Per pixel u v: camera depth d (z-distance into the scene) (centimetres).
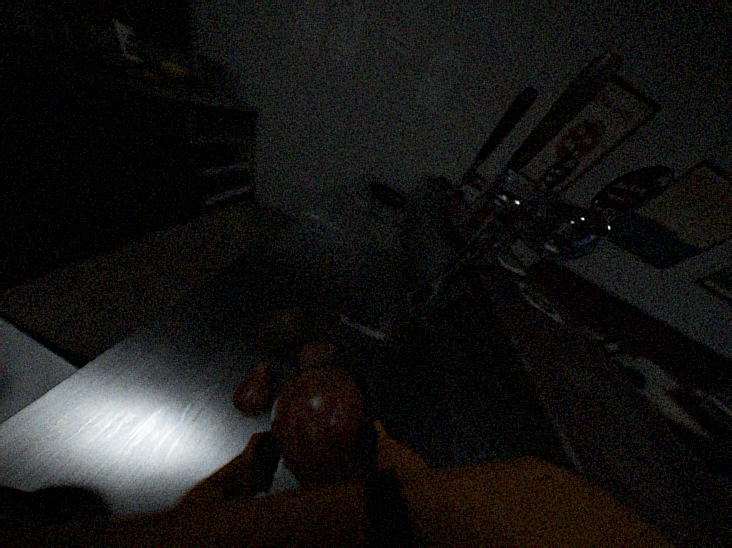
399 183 173.5
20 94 68.5
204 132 148.5
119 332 91.8
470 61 119.1
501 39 111.1
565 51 108.3
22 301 85.8
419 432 33.6
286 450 7.9
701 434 108.4
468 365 39.0
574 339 37.1
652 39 99.6
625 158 128.8
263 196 217.4
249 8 128.1
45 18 92.6
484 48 114.6
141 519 5.1
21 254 84.8
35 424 19.2
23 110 70.4
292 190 203.9
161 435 21.9
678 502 18.9
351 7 117.0
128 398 22.9
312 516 5.2
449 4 108.0
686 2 91.5
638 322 193.6
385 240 82.9
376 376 37.6
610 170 134.3
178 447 21.8
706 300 171.6
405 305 53.5
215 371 28.0
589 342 39.2
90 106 83.4
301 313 32.1
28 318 82.9
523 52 112.1
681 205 136.2
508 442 26.6
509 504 5.5
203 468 21.5
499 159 145.4
